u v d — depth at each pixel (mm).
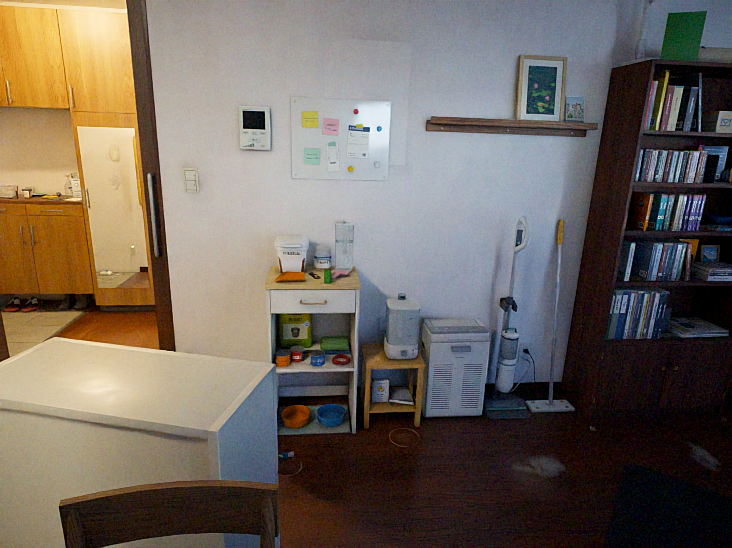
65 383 1244
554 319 2569
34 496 1258
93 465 1187
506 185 2440
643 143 2442
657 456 2245
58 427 1176
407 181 2377
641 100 2111
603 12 2259
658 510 1902
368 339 2593
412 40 2199
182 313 2435
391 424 2424
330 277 2128
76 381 1255
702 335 2523
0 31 3156
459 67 2255
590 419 2532
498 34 2234
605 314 2370
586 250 2538
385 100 2259
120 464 1169
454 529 1778
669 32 2114
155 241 2318
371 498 1917
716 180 2403
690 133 2160
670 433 2432
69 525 833
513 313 2648
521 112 2300
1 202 3448
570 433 2401
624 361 2452
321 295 2121
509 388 2553
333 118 2244
